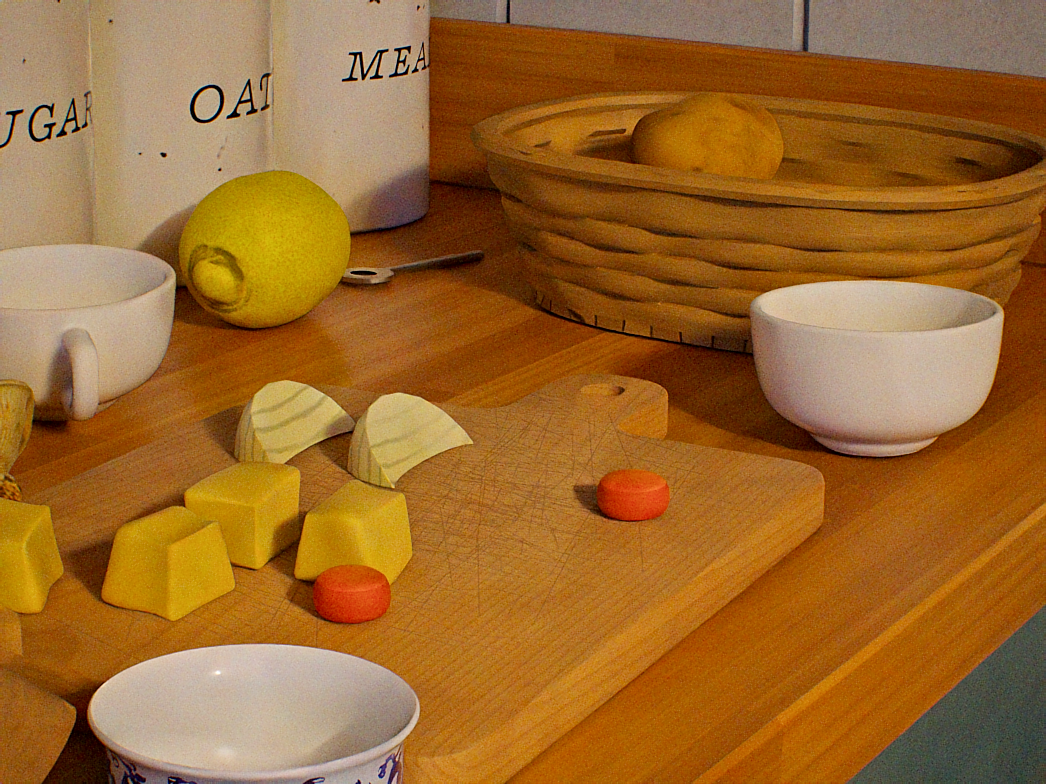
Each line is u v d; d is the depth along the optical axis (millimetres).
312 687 644
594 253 1119
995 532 870
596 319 1138
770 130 1176
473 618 735
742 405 1023
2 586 731
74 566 774
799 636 775
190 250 1111
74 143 1093
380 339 1120
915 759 948
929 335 909
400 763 606
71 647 709
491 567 778
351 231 1327
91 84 1114
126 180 1189
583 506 836
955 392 922
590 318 1139
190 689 640
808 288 996
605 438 911
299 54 1295
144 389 1039
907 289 998
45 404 971
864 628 781
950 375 918
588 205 1107
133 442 967
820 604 802
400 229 1344
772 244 1065
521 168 1127
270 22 1228
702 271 1086
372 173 1324
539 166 1110
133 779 584
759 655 760
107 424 990
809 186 1041
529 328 1141
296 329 1137
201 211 1115
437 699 676
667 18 1399
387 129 1324
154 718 632
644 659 742
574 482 861
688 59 1351
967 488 918
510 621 733
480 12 1467
